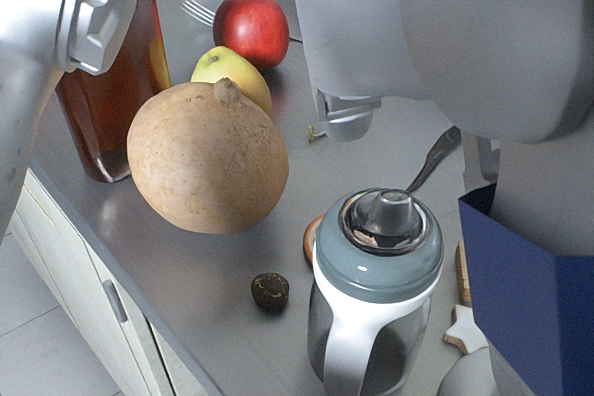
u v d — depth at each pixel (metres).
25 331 1.453
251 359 0.392
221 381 0.381
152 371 0.695
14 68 0.190
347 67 0.134
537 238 0.078
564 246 0.070
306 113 0.550
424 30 0.086
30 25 0.186
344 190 0.495
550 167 0.075
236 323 0.408
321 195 0.489
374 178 0.506
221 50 0.481
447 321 0.425
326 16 0.131
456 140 0.537
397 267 0.282
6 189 0.185
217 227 0.408
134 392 0.995
